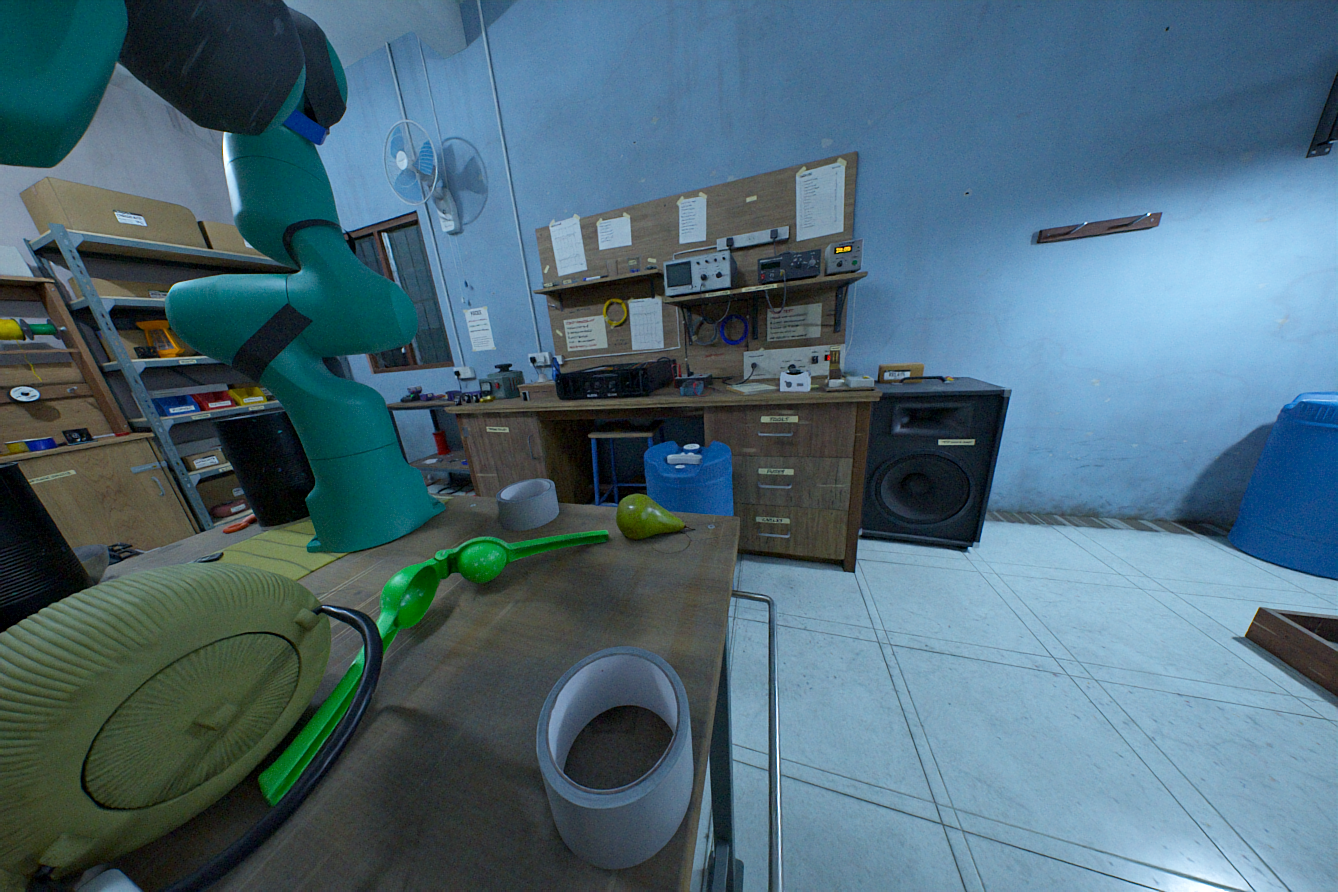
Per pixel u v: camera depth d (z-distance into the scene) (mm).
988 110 1486
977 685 1043
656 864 176
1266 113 1262
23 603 338
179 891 142
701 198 1921
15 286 2025
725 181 1876
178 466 2326
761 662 1184
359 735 252
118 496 2110
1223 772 801
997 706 983
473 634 335
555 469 2045
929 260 1699
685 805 192
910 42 1501
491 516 579
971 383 1566
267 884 182
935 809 790
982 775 840
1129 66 1331
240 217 436
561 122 2054
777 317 1973
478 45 2076
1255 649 1063
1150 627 1169
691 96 1812
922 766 868
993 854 716
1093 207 1471
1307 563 1306
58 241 1924
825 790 842
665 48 1787
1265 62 1230
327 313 446
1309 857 669
